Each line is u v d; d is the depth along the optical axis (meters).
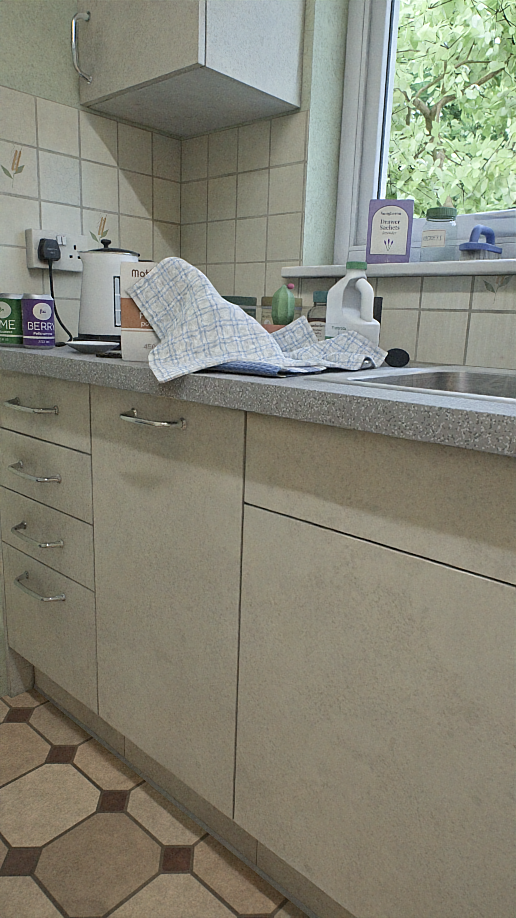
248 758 0.989
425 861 0.784
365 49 1.432
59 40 1.408
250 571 0.924
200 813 1.212
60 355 1.159
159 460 1.033
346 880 0.882
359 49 1.439
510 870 0.706
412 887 0.804
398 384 1.011
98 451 1.154
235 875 1.111
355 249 1.525
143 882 1.091
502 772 0.695
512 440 0.594
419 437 0.660
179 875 1.107
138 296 1.049
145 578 1.110
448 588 0.707
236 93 1.349
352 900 0.880
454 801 0.743
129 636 1.173
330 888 0.906
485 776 0.710
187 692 1.074
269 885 1.094
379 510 0.755
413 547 0.730
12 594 1.497
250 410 0.822
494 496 0.655
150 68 1.285
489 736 0.699
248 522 0.912
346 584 0.806
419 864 0.791
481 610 0.684
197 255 1.725
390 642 0.772
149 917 1.028
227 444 0.918
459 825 0.743
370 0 1.412
